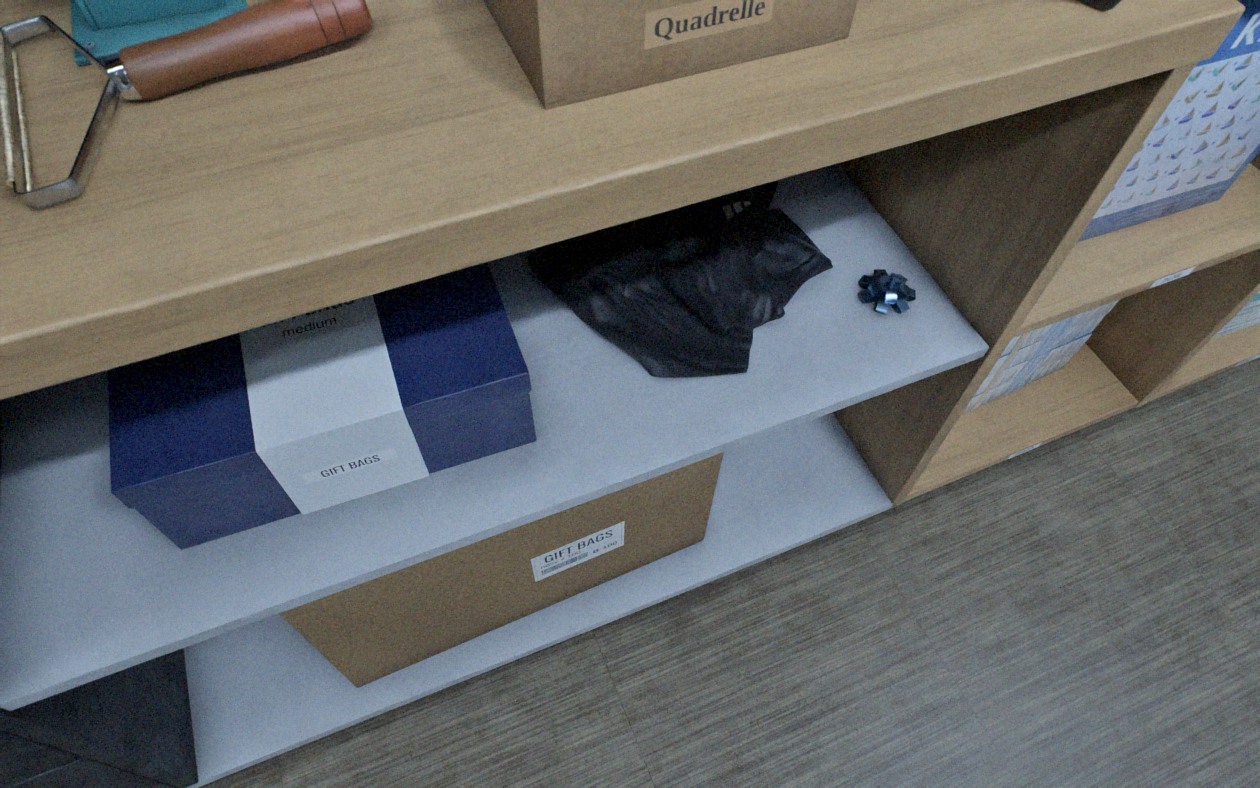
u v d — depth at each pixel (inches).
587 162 17.11
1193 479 53.57
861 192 39.85
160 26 19.14
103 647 26.77
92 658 26.57
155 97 17.75
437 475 30.63
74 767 31.22
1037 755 43.78
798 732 44.21
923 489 47.55
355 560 28.66
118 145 17.11
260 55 17.87
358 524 29.43
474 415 28.61
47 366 15.00
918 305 35.84
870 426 46.52
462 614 38.82
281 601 27.77
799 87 18.72
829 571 49.47
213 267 15.25
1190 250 36.91
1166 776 43.34
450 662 41.39
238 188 16.46
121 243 15.54
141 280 15.03
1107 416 51.04
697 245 36.33
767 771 43.07
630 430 31.92
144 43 17.29
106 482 30.15
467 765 42.93
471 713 44.41
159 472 25.17
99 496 29.83
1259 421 56.27
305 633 33.27
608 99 18.32
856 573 49.43
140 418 26.25
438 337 28.36
